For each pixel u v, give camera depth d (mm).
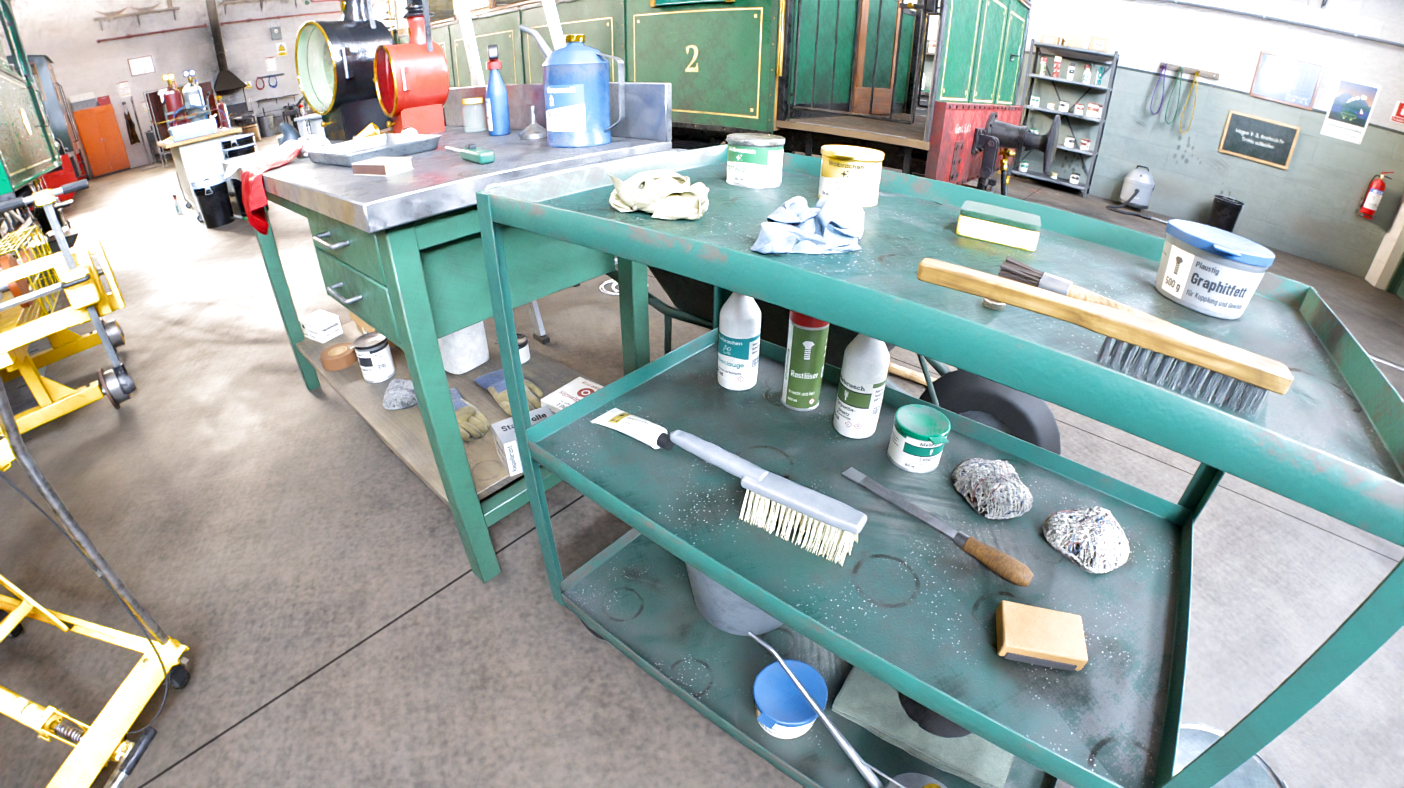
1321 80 3796
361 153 1001
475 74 1903
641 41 3301
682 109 3346
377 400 1485
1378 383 310
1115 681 511
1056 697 504
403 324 881
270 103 13813
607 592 1060
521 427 810
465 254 968
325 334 1783
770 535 714
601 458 838
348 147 1214
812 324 868
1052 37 5144
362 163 906
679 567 1119
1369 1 3233
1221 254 428
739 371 980
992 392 1273
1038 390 328
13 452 552
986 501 730
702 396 987
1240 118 4457
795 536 712
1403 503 200
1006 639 545
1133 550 671
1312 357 398
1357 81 3577
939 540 703
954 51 2484
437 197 794
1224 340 416
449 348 1559
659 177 642
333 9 14019
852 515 660
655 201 630
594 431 895
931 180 767
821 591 638
